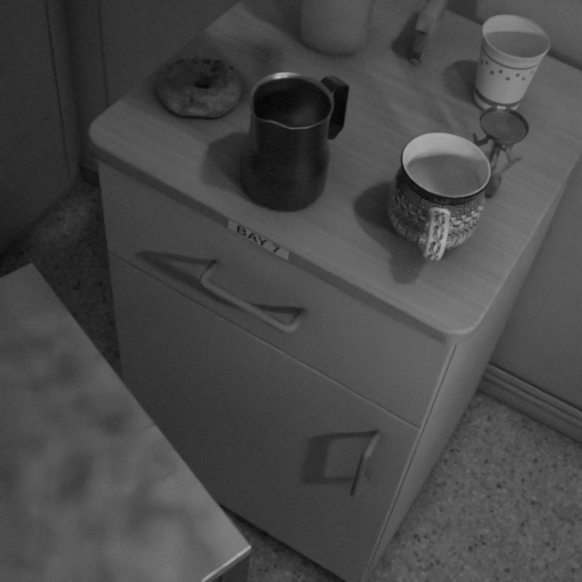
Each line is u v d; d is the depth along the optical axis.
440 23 1.110
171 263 1.034
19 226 1.767
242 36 1.076
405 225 0.864
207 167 0.935
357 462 1.120
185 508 0.802
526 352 1.596
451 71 1.090
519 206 0.964
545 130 1.047
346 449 1.112
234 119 0.985
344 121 0.948
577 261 1.399
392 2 1.161
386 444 1.057
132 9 1.506
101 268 1.772
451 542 1.523
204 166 0.935
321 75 1.051
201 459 1.355
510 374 1.657
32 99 1.622
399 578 1.472
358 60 1.078
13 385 0.852
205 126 0.972
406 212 0.855
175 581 0.760
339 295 0.914
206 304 1.054
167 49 1.530
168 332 1.145
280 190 0.885
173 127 0.964
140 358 1.235
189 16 1.454
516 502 1.587
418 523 1.537
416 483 1.376
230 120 0.983
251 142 0.873
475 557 1.512
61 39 1.613
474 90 1.057
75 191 1.885
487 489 1.595
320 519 1.283
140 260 1.065
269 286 0.965
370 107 1.028
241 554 0.785
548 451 1.660
